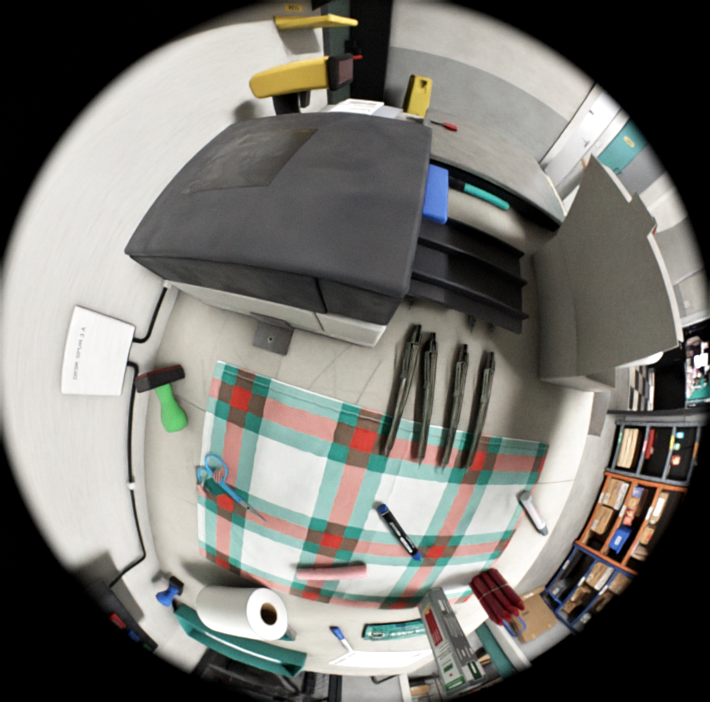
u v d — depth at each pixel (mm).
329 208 83
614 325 84
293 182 87
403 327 214
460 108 641
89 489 72
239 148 97
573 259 144
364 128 99
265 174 89
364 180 87
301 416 198
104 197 63
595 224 87
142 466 177
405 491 186
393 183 87
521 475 184
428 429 188
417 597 153
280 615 120
